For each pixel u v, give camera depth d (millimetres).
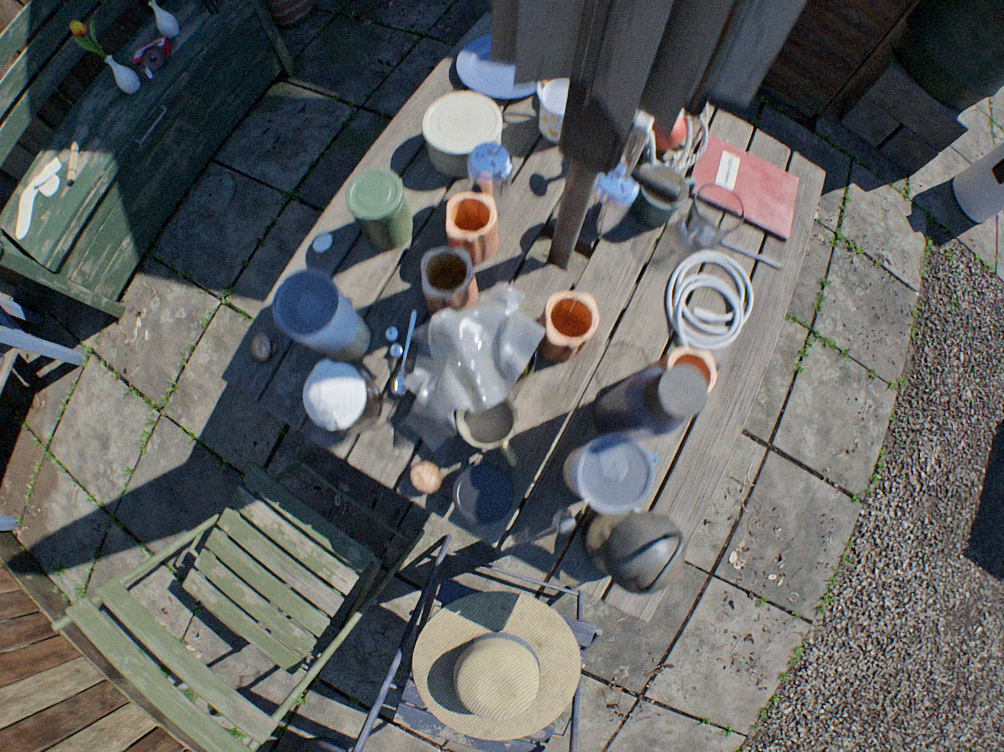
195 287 1559
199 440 1463
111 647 631
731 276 765
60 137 1201
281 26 1772
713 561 1363
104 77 1244
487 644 860
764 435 1432
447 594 940
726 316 741
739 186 785
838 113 1676
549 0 245
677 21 236
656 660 1309
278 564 954
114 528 1401
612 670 1307
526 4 247
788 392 1460
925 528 1350
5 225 1144
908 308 1504
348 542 962
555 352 698
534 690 819
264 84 1632
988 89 1049
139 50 1197
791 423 1436
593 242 779
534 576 1369
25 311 1455
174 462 1445
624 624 1335
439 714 886
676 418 465
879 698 1227
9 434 1468
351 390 572
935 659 1244
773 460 1415
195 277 1566
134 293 1563
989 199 1413
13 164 1178
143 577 1369
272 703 1292
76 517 1407
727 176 788
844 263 1538
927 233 1573
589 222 760
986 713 1160
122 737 976
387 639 1338
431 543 1392
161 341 1524
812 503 1385
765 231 802
